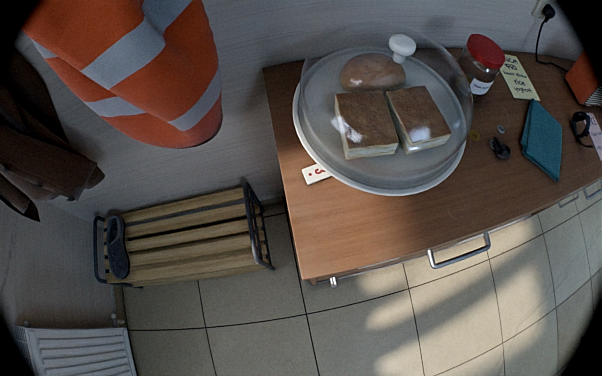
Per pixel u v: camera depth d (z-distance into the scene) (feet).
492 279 3.731
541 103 1.602
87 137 1.991
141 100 1.090
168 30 0.974
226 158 2.935
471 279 3.780
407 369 3.424
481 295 3.671
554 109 1.579
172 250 3.282
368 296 3.865
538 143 1.447
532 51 1.842
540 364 2.999
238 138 2.640
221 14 1.372
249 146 2.814
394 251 1.354
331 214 1.440
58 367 1.739
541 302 3.434
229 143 2.685
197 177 3.185
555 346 3.049
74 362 2.034
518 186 1.404
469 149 1.507
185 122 1.402
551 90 1.646
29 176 1.319
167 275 3.180
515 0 1.300
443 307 3.691
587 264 3.453
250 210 3.163
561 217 3.890
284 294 3.962
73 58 0.739
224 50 1.640
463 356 3.371
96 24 0.689
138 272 3.207
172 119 1.314
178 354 3.703
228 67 1.790
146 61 0.930
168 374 3.581
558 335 3.115
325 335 3.721
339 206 1.451
